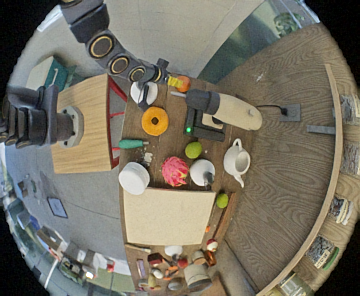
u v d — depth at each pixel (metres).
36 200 0.901
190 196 0.448
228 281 0.412
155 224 0.439
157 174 0.475
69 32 0.208
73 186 1.149
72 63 0.600
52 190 1.043
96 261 1.261
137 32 0.467
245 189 0.554
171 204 0.438
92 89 0.332
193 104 0.235
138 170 0.348
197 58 0.736
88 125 0.352
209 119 0.397
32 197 0.849
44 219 0.983
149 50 0.678
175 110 0.451
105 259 1.404
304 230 0.174
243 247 0.439
